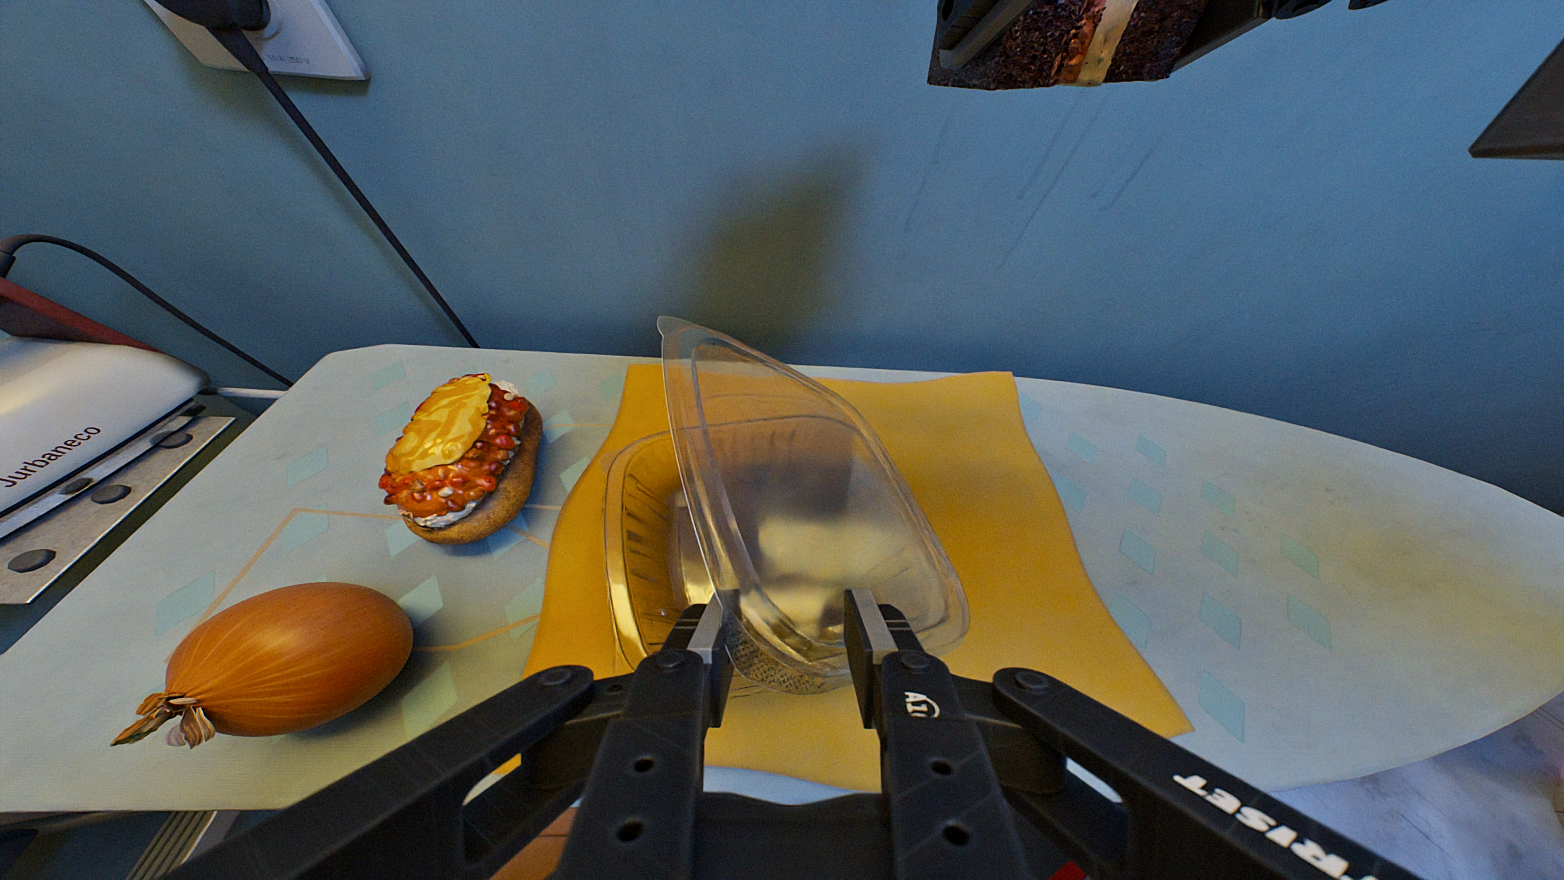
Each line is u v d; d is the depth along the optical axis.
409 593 0.256
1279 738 0.240
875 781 0.212
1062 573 0.294
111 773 0.197
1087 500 0.335
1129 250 0.347
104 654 0.226
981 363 0.475
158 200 0.316
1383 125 0.267
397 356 0.381
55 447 0.277
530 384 0.371
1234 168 0.290
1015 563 0.296
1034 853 0.592
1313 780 0.230
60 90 0.256
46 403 0.276
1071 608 0.278
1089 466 0.358
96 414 0.290
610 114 0.265
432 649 0.238
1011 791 0.075
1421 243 0.339
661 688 0.077
